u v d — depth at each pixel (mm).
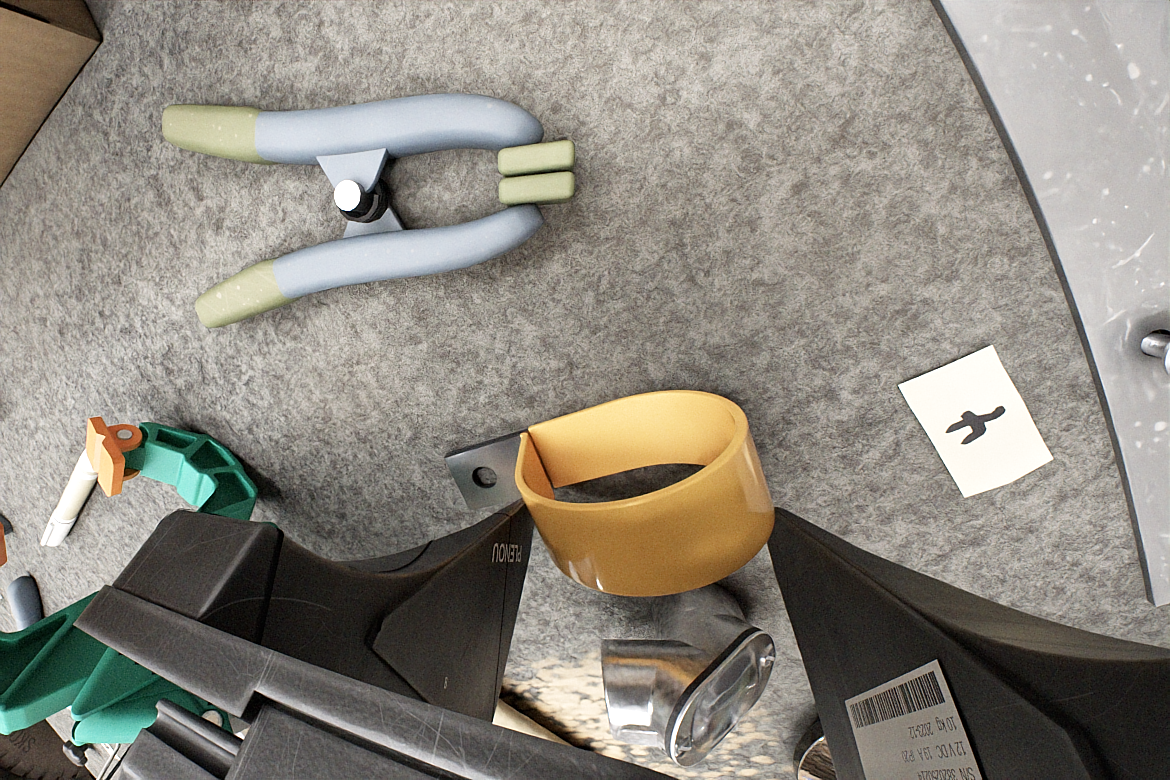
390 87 138
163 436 215
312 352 182
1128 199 76
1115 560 97
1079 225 82
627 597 162
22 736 1229
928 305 102
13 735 1213
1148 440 86
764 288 116
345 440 190
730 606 138
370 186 131
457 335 156
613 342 137
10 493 350
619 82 114
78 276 226
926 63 88
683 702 113
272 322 185
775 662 147
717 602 138
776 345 119
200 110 142
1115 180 77
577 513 97
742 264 117
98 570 328
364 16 134
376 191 135
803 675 144
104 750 502
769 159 107
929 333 103
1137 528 92
